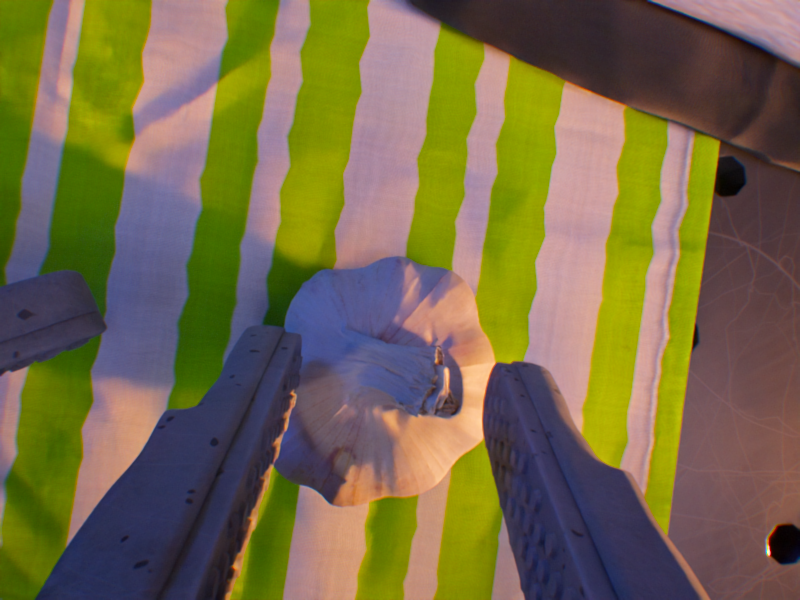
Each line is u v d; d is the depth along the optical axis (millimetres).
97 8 155
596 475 80
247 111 159
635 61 154
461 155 165
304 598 160
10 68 153
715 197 173
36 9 153
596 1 153
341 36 161
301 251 160
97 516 60
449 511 164
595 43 154
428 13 158
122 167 156
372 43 162
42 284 87
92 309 92
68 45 154
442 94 164
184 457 71
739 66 155
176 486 66
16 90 153
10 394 152
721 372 173
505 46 158
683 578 65
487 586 165
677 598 62
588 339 168
